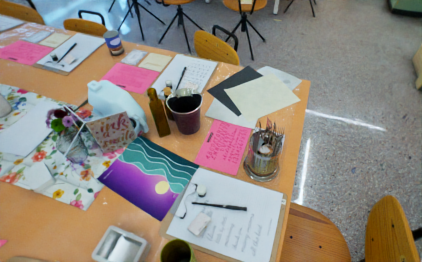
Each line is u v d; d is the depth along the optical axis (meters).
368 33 2.987
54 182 0.826
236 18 3.173
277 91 1.156
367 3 3.573
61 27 2.999
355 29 3.041
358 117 2.065
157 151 0.928
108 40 1.256
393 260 0.712
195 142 0.958
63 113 0.889
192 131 0.970
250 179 0.858
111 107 0.896
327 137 1.922
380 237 0.790
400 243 0.704
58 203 0.786
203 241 0.718
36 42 1.415
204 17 3.178
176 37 2.852
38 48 1.373
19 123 0.996
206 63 1.288
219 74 1.238
